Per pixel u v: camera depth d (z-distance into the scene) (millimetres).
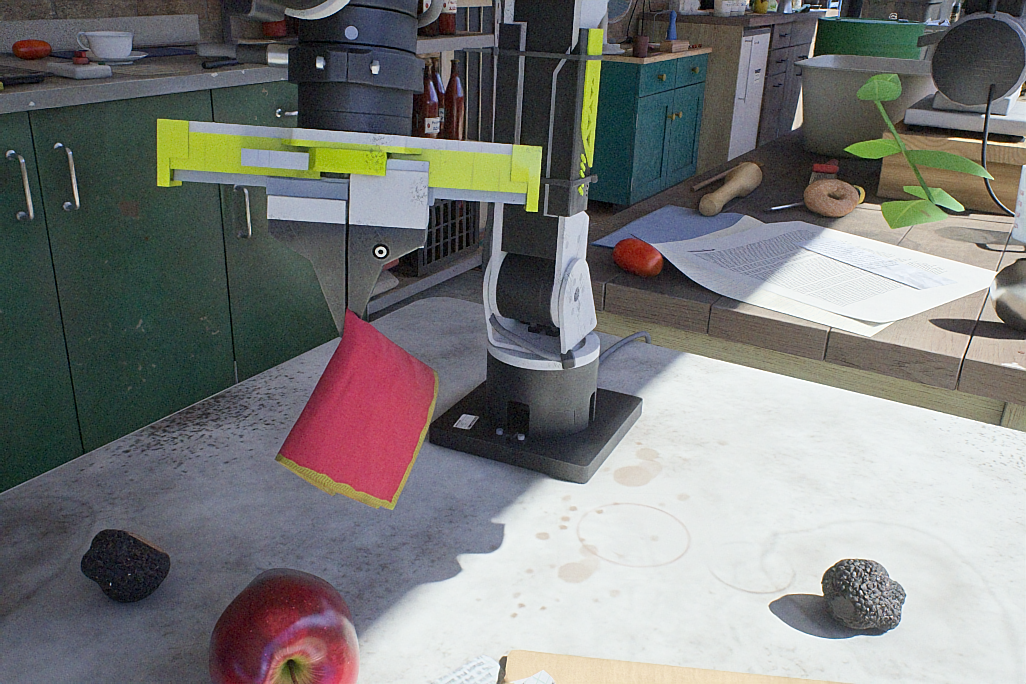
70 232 1773
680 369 938
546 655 537
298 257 2337
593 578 614
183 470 725
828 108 2012
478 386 848
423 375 502
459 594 594
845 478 746
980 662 551
